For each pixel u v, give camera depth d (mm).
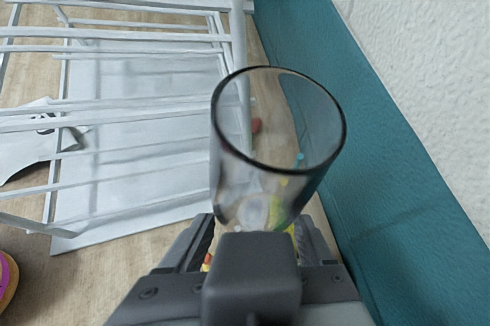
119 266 319
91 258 317
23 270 297
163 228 353
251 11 140
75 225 325
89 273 309
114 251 326
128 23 459
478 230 161
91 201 343
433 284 212
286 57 466
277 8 455
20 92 401
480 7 133
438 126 173
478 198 156
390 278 277
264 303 58
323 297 78
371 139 255
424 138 187
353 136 289
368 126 255
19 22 467
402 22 184
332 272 92
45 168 355
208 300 54
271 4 485
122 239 334
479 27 135
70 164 360
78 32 203
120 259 323
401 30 186
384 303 302
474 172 155
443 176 178
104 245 326
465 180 162
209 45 559
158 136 416
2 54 278
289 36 425
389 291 285
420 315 239
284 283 60
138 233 342
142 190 366
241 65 169
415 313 246
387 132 228
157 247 339
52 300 290
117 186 360
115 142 392
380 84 223
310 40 346
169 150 408
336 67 292
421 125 187
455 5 145
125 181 366
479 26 135
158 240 344
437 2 155
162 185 377
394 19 191
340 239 398
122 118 176
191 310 68
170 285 75
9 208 323
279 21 460
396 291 270
